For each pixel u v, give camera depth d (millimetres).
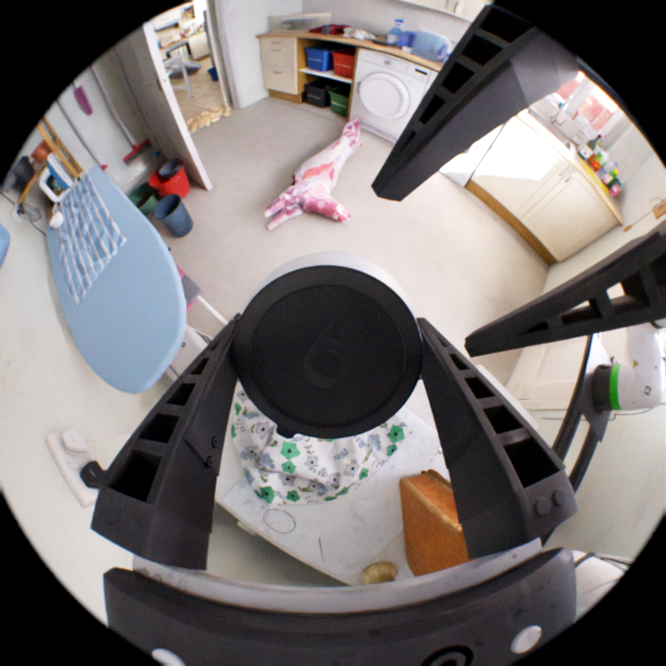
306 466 392
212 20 554
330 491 383
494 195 1479
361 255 1448
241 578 313
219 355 73
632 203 587
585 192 842
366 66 1086
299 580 409
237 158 1574
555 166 898
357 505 406
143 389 395
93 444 308
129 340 407
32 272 343
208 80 2016
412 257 1474
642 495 170
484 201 1638
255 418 405
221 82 1421
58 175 365
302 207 1413
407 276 1443
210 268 1369
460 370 68
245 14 606
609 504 282
